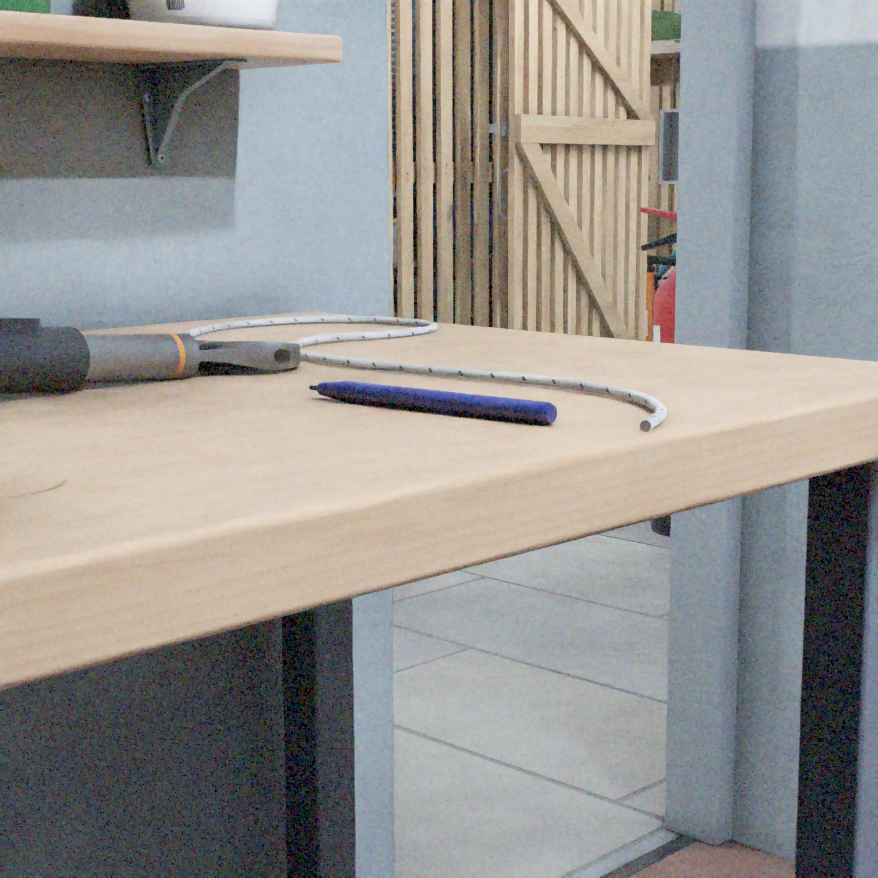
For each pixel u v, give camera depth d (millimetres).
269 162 1198
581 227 4870
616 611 3580
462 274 4686
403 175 4468
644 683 3077
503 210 4782
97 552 455
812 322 2160
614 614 3556
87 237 1091
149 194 1123
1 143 1036
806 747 883
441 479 557
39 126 1054
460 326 1095
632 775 2613
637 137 5066
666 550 4147
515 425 672
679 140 2224
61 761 1124
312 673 1181
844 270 2116
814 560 865
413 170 4524
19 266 1055
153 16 1026
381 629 1340
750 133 2186
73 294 1088
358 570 529
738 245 2196
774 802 2302
